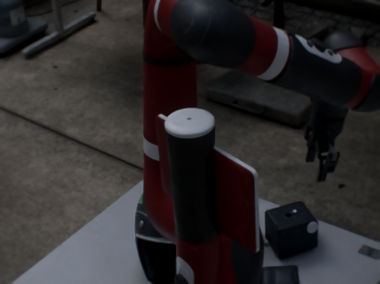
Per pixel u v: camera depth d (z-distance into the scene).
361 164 3.504
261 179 3.470
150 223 1.704
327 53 1.366
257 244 1.291
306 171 3.494
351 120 3.827
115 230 2.035
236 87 4.019
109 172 3.608
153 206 1.528
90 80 4.394
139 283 1.857
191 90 1.459
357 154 3.574
